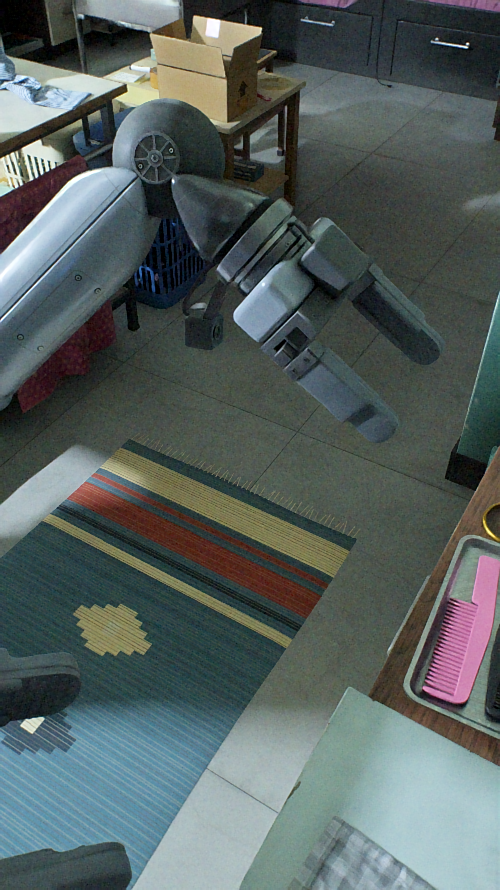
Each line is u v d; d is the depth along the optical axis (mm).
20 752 1441
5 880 228
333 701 1519
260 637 1619
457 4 3745
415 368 2302
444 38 3845
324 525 1851
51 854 239
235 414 2147
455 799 544
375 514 1877
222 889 1278
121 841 1328
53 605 1678
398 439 2074
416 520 1863
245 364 2315
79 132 2286
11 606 1676
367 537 1824
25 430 2097
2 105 1838
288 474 1976
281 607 1674
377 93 3986
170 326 2460
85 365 2073
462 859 516
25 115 1793
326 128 3650
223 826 1349
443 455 2029
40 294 521
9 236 1707
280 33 4270
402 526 1849
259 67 2970
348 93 3987
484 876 509
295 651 1600
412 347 571
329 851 518
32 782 1400
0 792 1388
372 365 2312
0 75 1885
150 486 1939
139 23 3821
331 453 2033
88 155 1856
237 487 1940
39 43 4269
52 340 549
